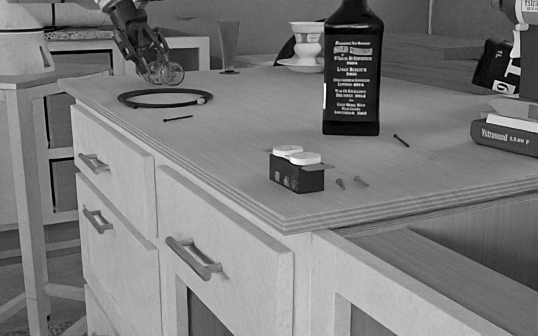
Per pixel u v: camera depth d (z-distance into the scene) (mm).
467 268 592
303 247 687
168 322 1138
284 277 706
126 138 1214
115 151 1234
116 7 1458
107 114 1209
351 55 967
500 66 1197
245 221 792
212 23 3688
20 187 1757
